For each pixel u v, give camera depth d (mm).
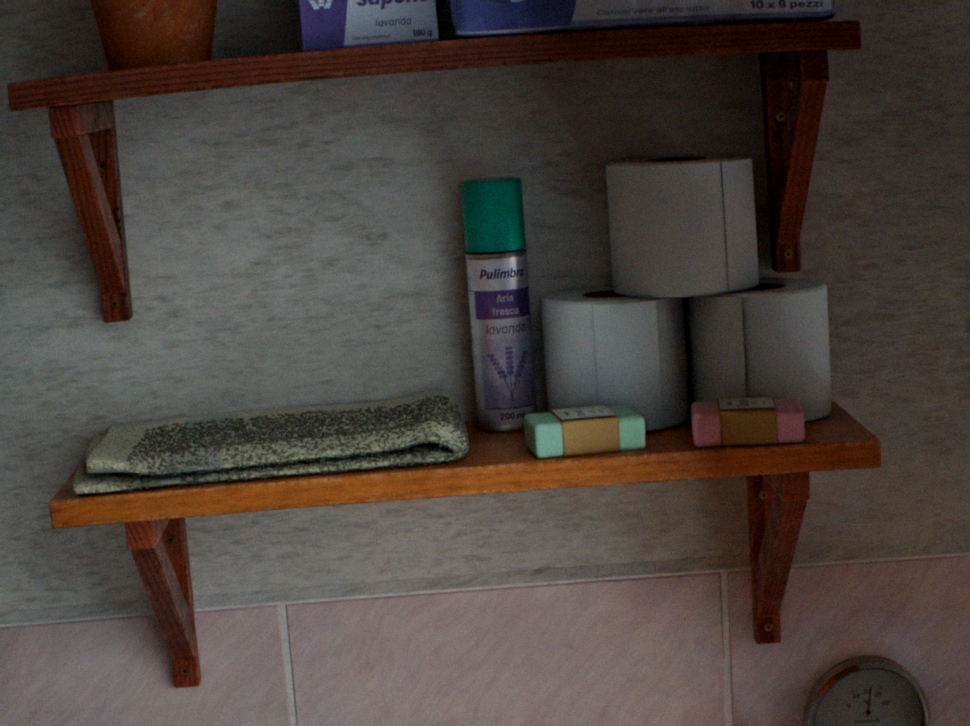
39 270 1582
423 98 1549
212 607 1655
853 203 1575
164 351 1603
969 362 1612
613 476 1443
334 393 1614
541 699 1679
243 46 1536
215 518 1641
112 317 1572
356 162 1563
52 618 1656
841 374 1614
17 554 1647
